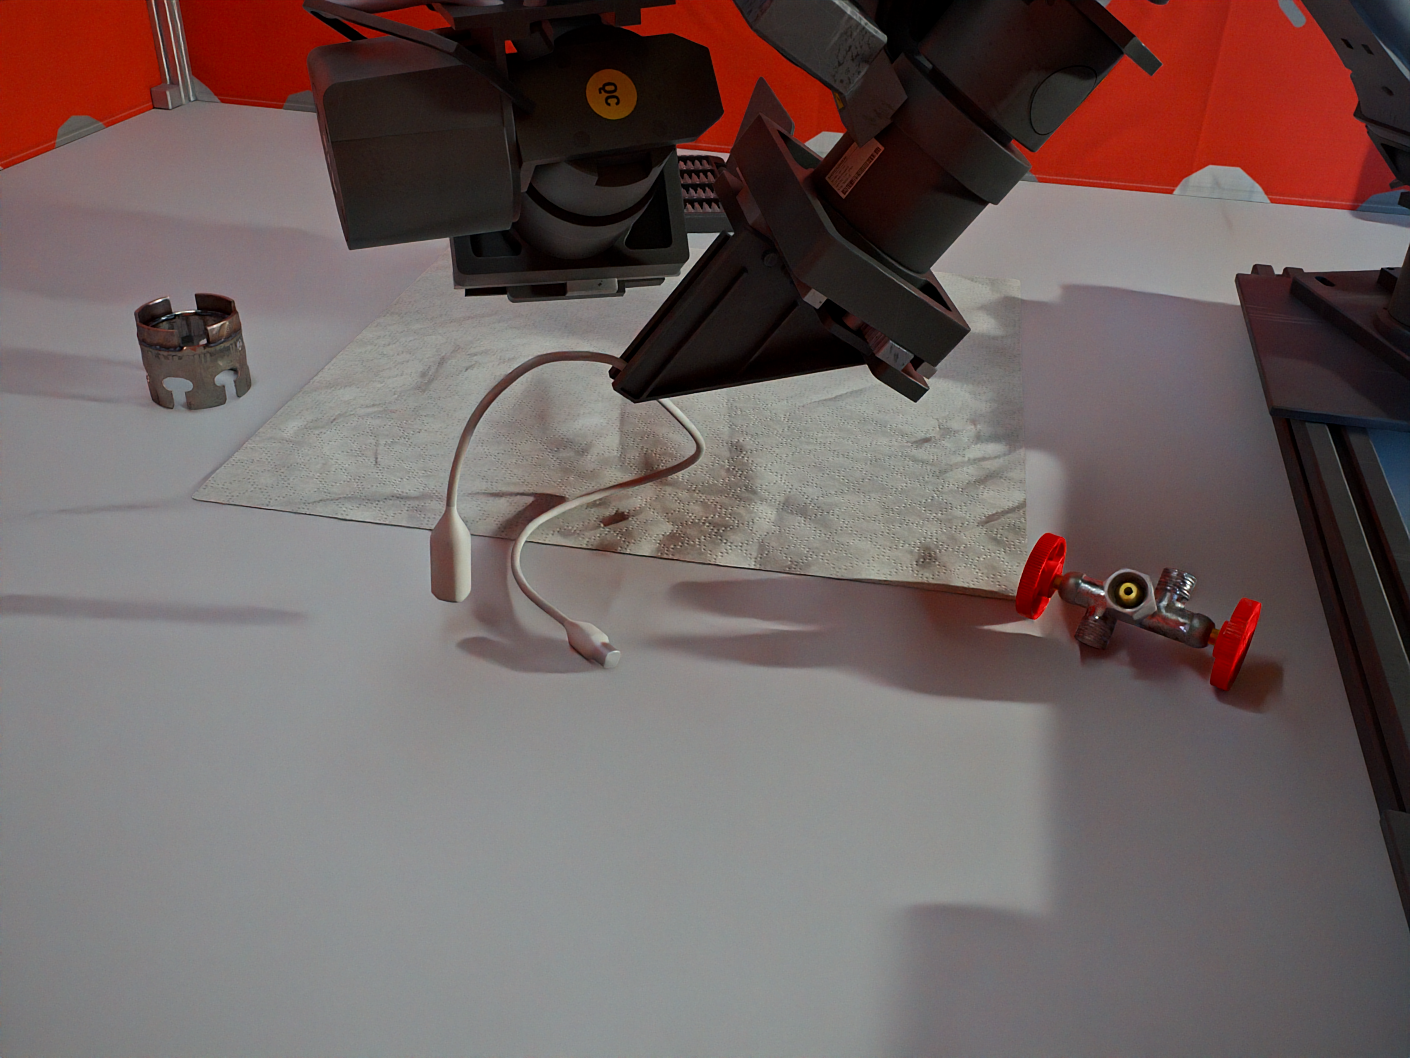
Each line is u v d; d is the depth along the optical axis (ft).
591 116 1.491
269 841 1.406
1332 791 1.513
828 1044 1.208
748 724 1.586
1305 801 1.498
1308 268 2.972
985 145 1.442
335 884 1.357
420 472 2.085
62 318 2.570
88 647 1.686
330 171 1.549
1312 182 3.325
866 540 1.943
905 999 1.252
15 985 1.245
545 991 1.250
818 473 2.113
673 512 1.999
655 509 2.005
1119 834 1.445
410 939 1.299
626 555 1.898
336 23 1.538
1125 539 1.968
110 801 1.453
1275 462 2.186
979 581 1.858
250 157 3.504
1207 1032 1.231
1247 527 2.006
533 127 1.473
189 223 3.053
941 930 1.324
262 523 1.949
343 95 1.389
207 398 2.251
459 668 1.666
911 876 1.385
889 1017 1.235
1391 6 1.789
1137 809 1.479
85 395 2.291
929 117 1.441
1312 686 1.677
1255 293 2.509
